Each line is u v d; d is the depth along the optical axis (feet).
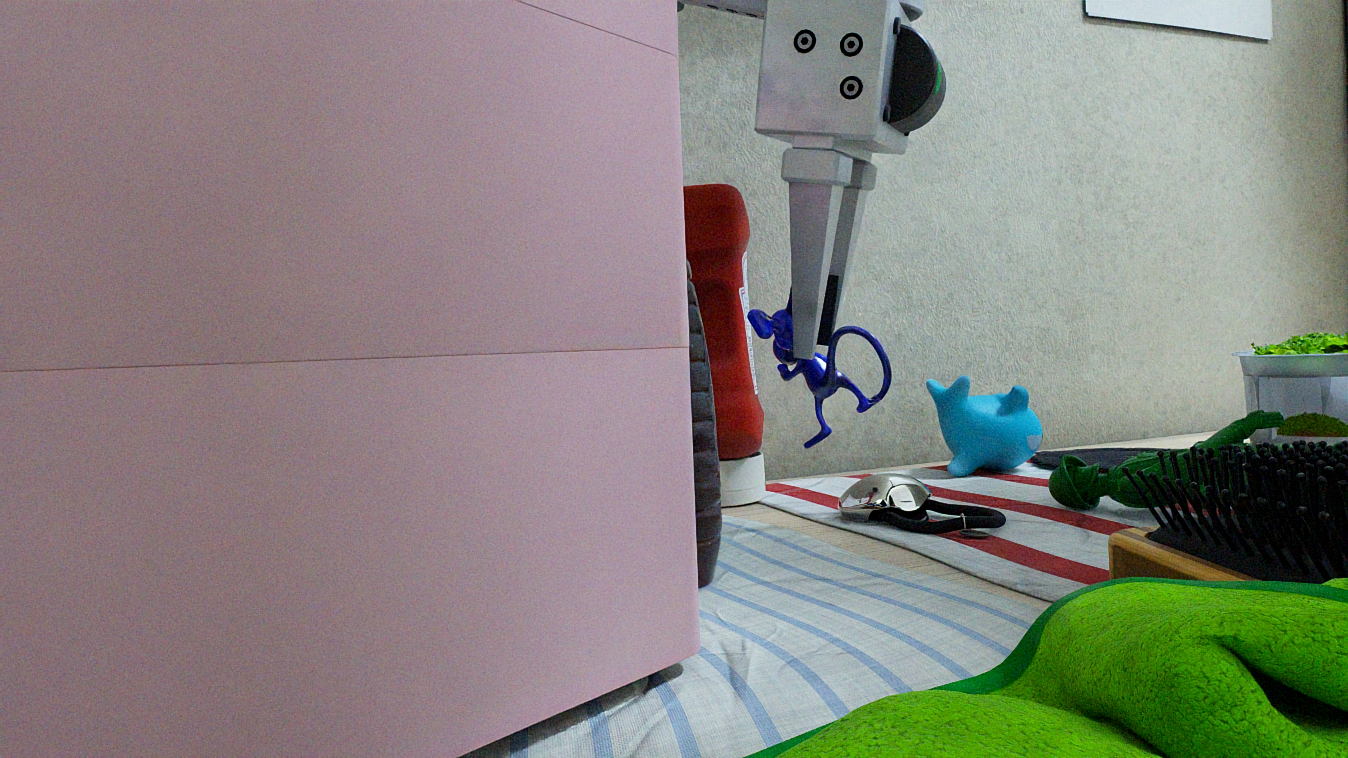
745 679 0.743
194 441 0.457
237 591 0.471
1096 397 2.253
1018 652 0.663
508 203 0.613
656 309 0.726
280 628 0.488
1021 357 2.164
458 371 0.580
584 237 0.666
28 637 0.402
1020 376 2.163
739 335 1.528
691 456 0.761
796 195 1.163
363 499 0.527
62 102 0.415
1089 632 0.559
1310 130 2.551
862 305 1.998
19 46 0.403
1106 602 0.586
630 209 0.705
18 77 0.402
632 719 0.673
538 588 0.627
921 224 2.056
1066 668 0.570
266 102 0.487
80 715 0.416
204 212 0.462
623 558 0.692
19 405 0.401
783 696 0.703
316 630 0.504
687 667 0.779
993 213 2.133
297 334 0.498
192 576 0.455
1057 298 2.206
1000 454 1.755
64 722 0.412
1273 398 1.839
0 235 0.396
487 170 0.600
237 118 0.475
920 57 1.143
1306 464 0.747
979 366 2.117
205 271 0.462
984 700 0.389
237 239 0.474
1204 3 2.380
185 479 0.453
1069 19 2.221
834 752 0.341
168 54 0.450
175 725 0.447
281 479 0.490
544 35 0.640
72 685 0.414
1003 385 2.144
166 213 0.448
